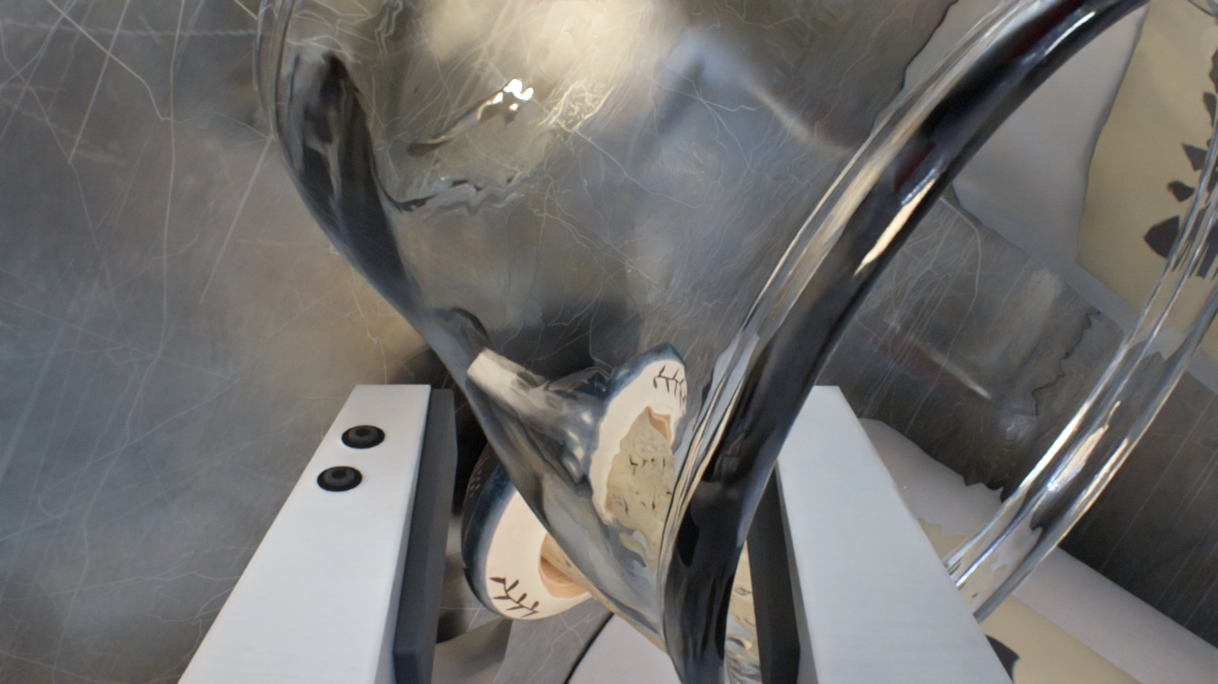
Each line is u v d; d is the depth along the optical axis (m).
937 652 0.105
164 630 0.198
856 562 0.114
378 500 0.121
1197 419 0.372
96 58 0.144
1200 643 0.279
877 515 0.120
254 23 0.155
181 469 0.184
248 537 0.200
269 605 0.109
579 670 0.285
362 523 0.118
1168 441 0.375
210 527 0.193
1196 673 0.263
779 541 0.121
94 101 0.147
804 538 0.117
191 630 0.202
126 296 0.163
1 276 0.150
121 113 0.150
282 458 0.196
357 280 0.187
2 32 0.136
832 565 0.114
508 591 0.221
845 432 0.131
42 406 0.163
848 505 0.121
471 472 0.227
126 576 0.187
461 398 0.215
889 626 0.108
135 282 0.163
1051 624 0.266
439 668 0.226
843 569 0.114
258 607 0.108
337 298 0.187
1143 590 0.376
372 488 0.122
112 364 0.167
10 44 0.137
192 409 0.180
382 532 0.117
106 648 0.192
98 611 0.187
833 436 0.130
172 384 0.175
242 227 0.170
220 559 0.198
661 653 0.276
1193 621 0.368
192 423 0.181
